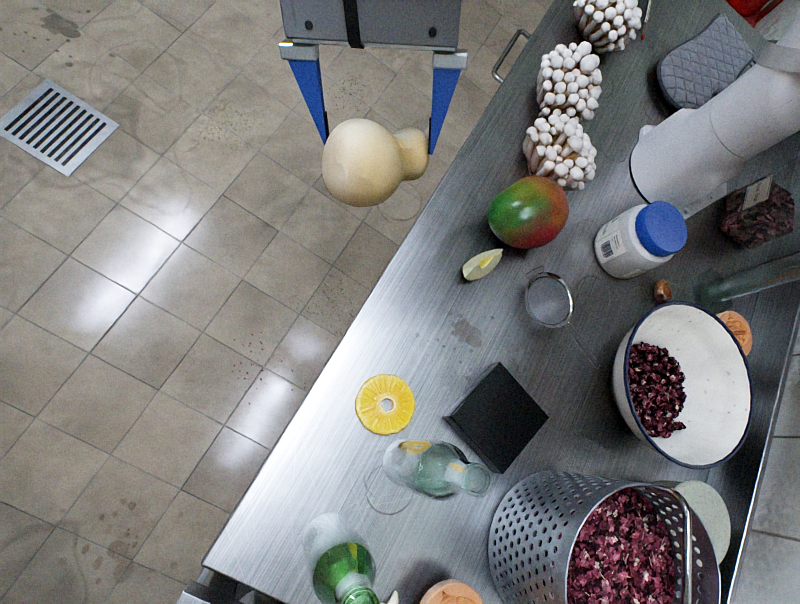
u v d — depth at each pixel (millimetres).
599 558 503
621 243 662
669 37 878
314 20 340
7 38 1262
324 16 338
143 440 1202
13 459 1105
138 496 1176
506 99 715
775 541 595
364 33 345
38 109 1253
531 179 614
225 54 1464
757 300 827
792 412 671
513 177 692
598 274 715
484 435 568
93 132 1290
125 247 1268
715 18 910
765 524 618
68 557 1107
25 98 1248
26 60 1268
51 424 1142
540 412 600
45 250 1203
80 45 1322
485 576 567
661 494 500
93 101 1307
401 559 537
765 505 631
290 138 1488
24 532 1087
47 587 1084
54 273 1201
